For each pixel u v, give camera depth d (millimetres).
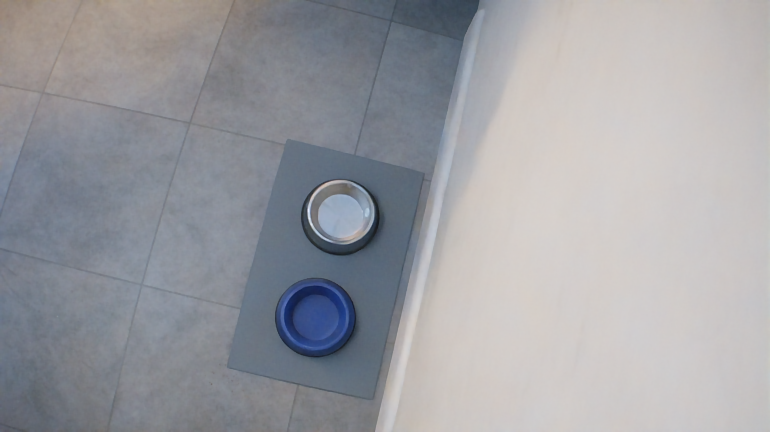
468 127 951
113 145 1060
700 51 268
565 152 445
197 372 1044
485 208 682
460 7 1209
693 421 215
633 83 343
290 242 1093
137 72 1082
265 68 1125
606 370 299
